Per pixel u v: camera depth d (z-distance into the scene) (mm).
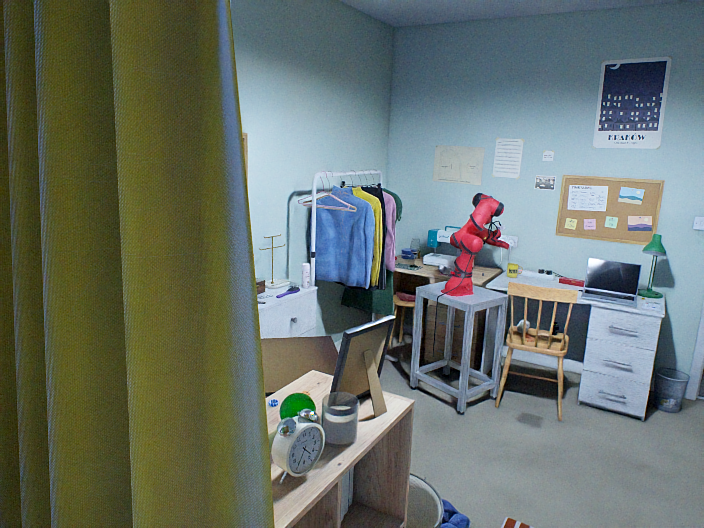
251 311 386
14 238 427
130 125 365
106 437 457
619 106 3584
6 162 453
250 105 2976
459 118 4167
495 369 3506
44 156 395
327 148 3718
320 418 1193
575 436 3125
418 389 3656
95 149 415
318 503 1032
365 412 1228
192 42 393
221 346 441
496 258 4208
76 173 409
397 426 1319
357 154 4094
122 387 460
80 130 406
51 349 419
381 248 3521
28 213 429
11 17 400
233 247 414
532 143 3917
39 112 389
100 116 414
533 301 4039
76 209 412
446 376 3862
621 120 3593
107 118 418
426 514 1819
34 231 434
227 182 411
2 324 473
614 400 3380
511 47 3878
